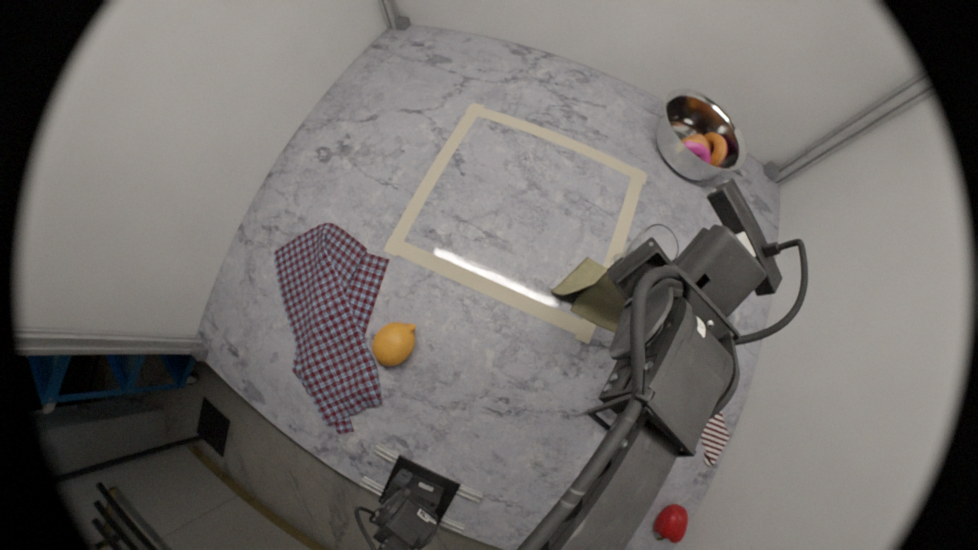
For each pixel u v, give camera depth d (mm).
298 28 503
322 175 675
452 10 685
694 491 530
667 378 133
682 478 539
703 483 533
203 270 580
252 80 480
